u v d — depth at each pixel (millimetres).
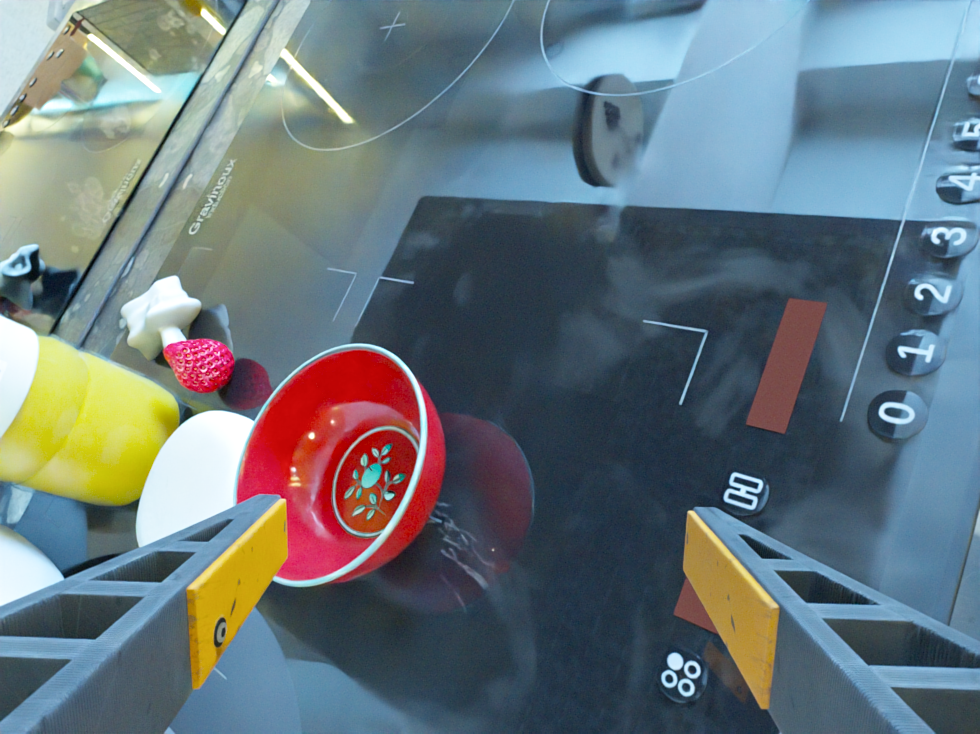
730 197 268
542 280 302
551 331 288
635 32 334
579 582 237
